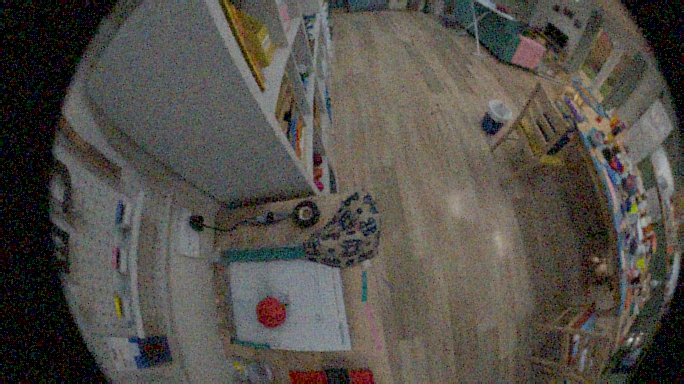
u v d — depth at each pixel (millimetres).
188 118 274
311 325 452
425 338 1095
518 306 1113
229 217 616
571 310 998
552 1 1552
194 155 379
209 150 383
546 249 1254
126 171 215
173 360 201
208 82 226
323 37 1592
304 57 846
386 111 1767
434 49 2244
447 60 2136
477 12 2011
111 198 163
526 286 1164
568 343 590
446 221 1387
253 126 359
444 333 1099
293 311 465
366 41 2319
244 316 452
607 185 650
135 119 193
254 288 485
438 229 1368
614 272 527
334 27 2586
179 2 74
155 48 111
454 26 2590
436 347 1063
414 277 1256
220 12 141
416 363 1026
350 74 1999
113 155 165
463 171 1529
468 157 1577
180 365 212
